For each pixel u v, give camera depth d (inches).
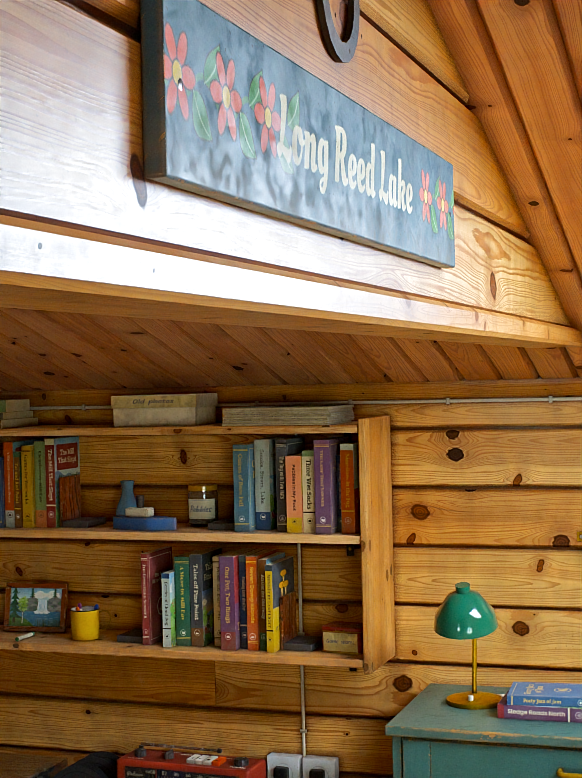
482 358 115.32
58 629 134.06
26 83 27.50
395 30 56.04
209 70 35.04
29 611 135.35
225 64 36.11
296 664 120.14
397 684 125.71
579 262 91.81
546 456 120.70
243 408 121.75
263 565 122.98
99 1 31.06
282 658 120.54
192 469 132.30
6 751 139.96
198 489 128.01
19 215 27.30
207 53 34.94
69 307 34.54
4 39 26.72
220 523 125.16
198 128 34.28
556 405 120.36
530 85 68.33
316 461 120.11
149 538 124.75
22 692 139.19
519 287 83.04
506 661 122.23
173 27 32.92
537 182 79.83
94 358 124.05
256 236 39.91
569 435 119.99
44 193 28.12
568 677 120.38
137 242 31.41
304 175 42.19
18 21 27.24
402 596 125.39
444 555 123.99
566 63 66.49
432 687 122.05
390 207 51.93
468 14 62.19
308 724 128.71
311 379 125.80
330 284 44.79
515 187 80.58
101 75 30.67
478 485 123.03
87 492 136.20
